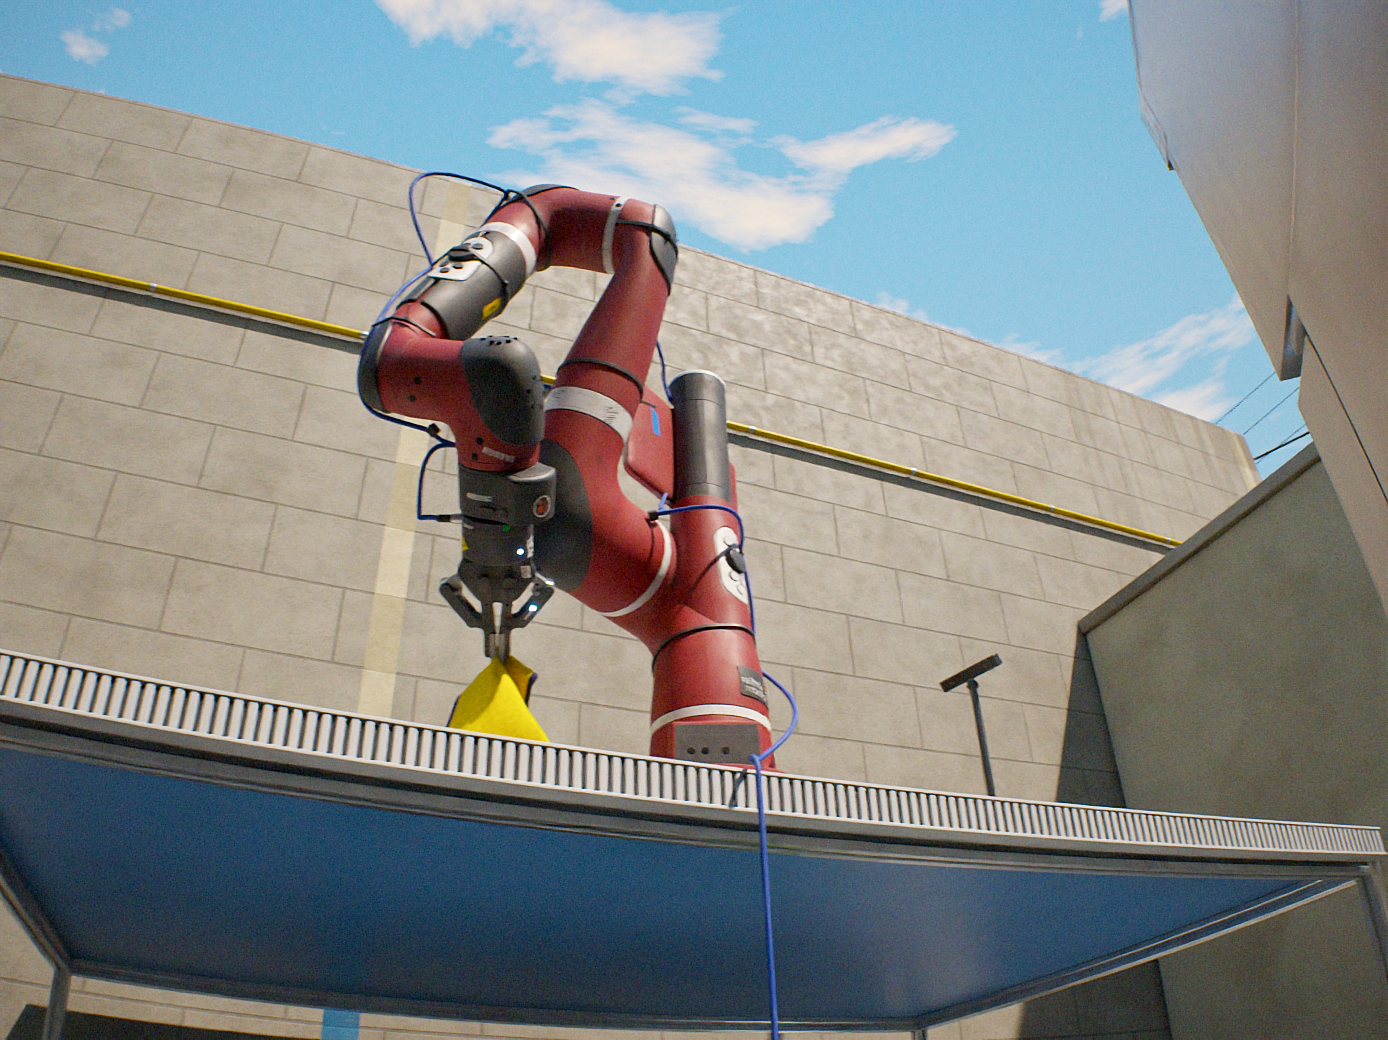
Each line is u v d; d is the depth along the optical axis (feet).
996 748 9.847
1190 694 9.642
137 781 3.056
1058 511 12.087
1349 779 7.772
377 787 2.900
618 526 3.931
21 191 8.643
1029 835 3.606
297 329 9.141
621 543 3.942
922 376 12.532
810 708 9.219
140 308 8.553
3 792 3.169
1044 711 10.371
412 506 8.664
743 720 3.677
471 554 3.538
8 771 3.004
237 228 9.476
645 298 4.138
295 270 9.494
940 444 11.965
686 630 3.901
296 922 4.567
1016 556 11.466
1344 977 7.333
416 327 3.588
